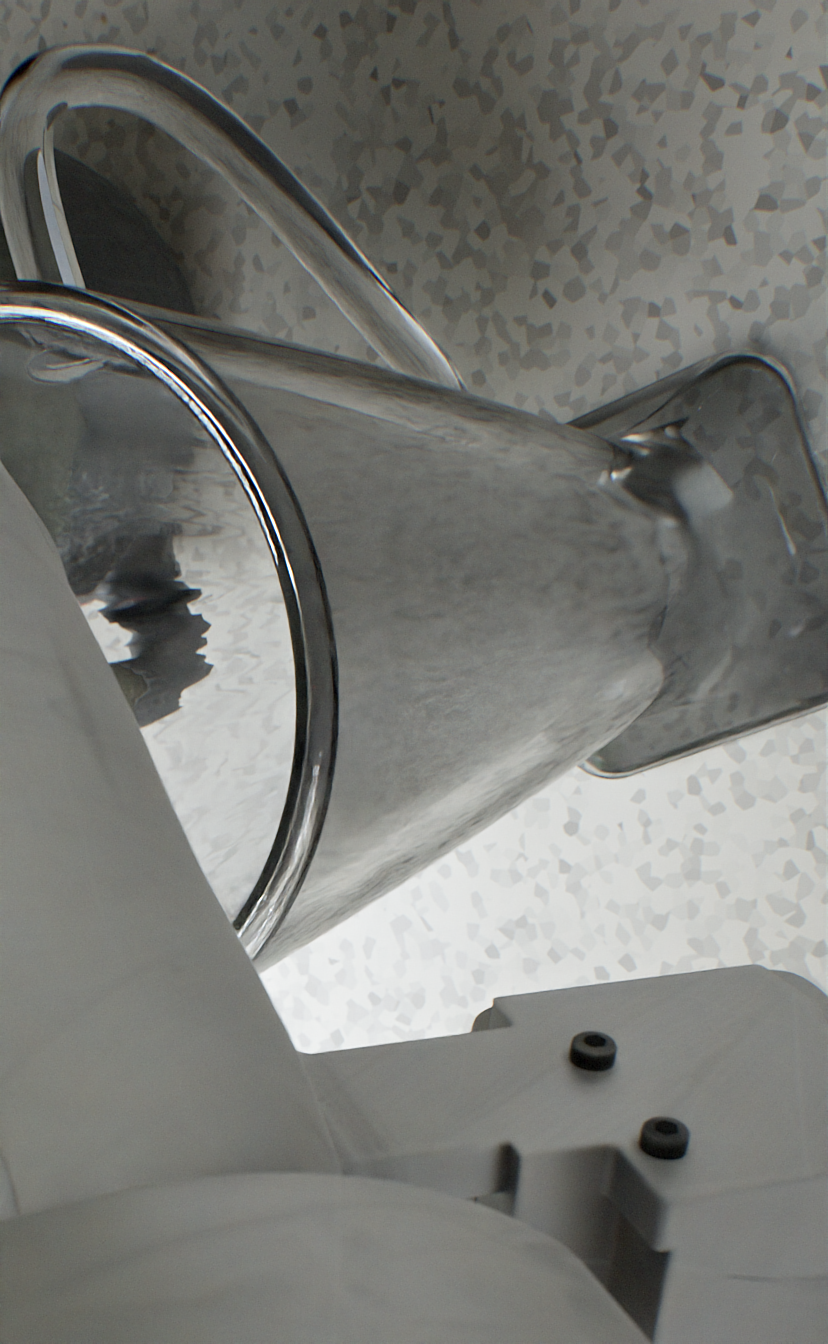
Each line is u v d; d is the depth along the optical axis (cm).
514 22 39.3
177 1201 9.2
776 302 37.7
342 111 41.5
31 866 11.2
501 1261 9.5
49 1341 8.6
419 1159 12.9
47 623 12.4
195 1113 10.7
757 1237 13.0
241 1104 10.8
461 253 40.8
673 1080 13.6
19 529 13.0
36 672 12.0
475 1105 13.3
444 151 40.5
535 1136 13.1
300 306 42.9
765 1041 14.1
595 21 38.4
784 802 39.6
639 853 41.4
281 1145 10.8
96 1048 10.7
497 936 43.4
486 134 40.0
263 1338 8.6
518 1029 14.0
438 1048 13.8
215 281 43.8
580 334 39.8
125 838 11.6
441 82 40.3
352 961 45.5
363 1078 13.5
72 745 11.8
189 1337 8.5
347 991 45.7
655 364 39.2
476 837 43.2
